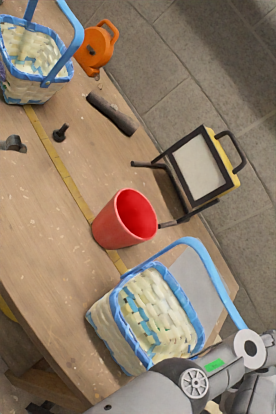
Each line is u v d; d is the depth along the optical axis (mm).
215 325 666
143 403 99
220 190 601
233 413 118
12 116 491
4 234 389
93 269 484
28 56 539
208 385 120
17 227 411
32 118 526
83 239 497
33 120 526
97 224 497
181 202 791
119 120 712
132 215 549
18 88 444
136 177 697
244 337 152
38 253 420
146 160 766
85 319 426
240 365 135
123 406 97
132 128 723
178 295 457
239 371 134
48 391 620
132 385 114
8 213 409
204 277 716
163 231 679
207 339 614
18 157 466
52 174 509
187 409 103
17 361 839
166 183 788
